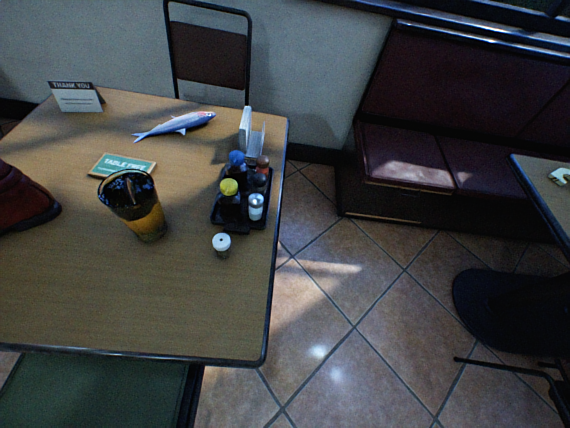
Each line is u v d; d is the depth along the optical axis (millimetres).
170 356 438
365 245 1465
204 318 480
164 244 552
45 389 570
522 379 1172
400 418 1017
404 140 1370
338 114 1491
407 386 1087
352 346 1144
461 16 1124
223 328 475
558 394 771
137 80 1387
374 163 1236
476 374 1154
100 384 588
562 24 1162
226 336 468
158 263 526
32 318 440
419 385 1094
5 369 926
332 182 1717
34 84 1439
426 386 1096
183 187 646
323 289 1277
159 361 439
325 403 1009
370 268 1384
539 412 1103
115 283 492
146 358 433
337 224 1521
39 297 459
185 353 443
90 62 1320
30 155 633
